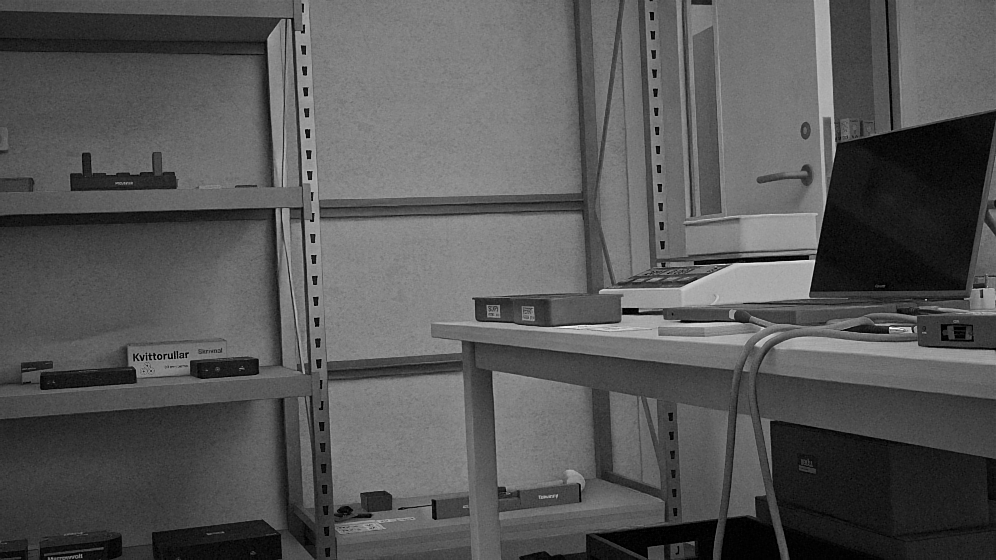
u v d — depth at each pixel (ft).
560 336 5.074
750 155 10.630
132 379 9.808
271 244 11.333
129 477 10.921
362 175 11.606
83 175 9.802
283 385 9.761
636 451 12.446
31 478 10.671
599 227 12.063
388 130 11.690
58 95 10.778
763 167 10.440
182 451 11.064
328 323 11.488
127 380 9.795
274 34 11.223
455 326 6.478
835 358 3.239
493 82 12.022
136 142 10.975
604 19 12.397
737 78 10.779
